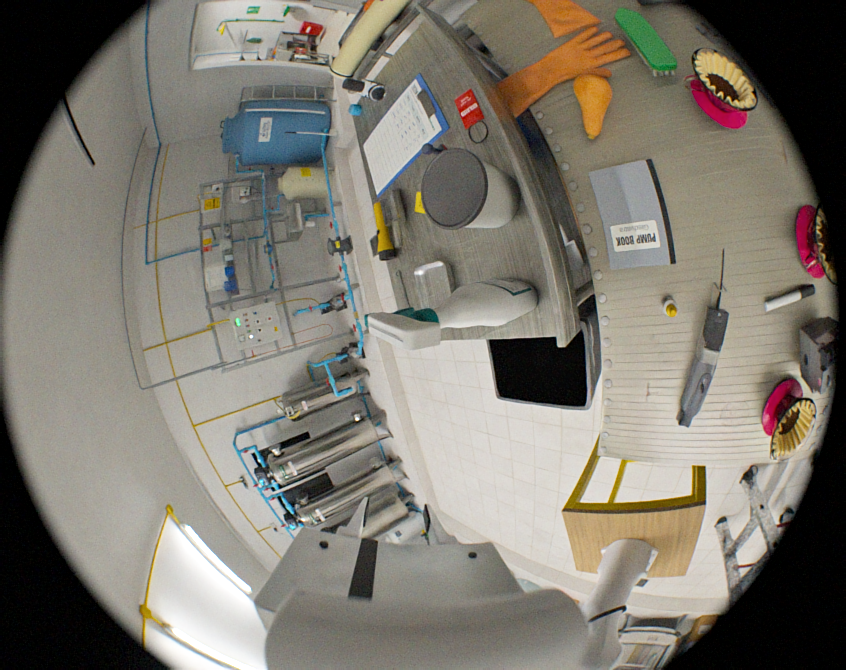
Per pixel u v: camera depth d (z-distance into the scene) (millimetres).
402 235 611
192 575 585
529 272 376
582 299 455
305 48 2332
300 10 1374
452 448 2150
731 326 146
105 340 850
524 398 658
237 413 2268
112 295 1014
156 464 1106
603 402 366
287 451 2129
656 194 203
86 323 595
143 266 1563
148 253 1598
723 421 152
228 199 2258
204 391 2044
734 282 131
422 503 2795
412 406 2527
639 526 272
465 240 462
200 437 1914
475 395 1742
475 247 449
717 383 171
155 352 1675
